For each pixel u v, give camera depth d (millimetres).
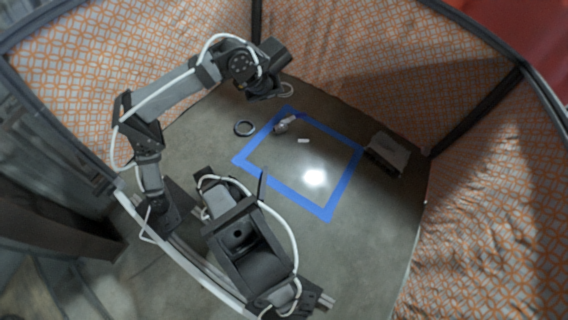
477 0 437
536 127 328
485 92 579
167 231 596
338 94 1071
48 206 742
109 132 599
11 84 214
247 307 517
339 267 639
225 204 335
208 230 257
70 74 374
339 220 729
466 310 306
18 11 297
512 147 409
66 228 690
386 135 945
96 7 337
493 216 391
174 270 1196
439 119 802
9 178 518
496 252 324
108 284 1040
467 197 536
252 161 817
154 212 625
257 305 516
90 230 1031
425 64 679
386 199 793
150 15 496
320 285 603
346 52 848
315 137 917
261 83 415
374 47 754
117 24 421
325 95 1081
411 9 556
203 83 332
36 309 486
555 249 179
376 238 704
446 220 592
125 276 1101
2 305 396
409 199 804
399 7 574
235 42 322
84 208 1068
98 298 967
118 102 293
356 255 665
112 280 1062
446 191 690
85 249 850
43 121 328
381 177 847
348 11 700
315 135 923
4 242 498
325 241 683
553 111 251
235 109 954
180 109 891
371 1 620
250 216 273
